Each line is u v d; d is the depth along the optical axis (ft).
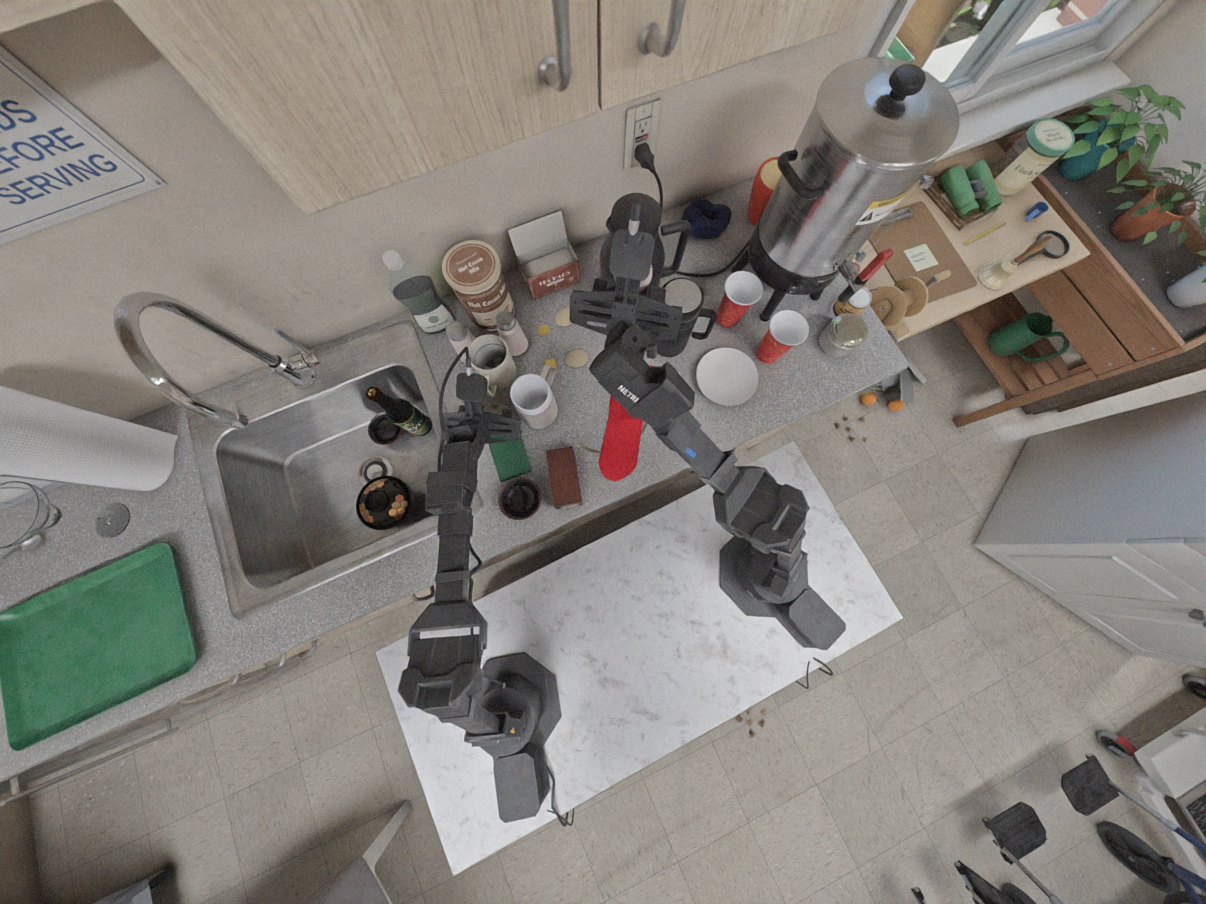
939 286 3.633
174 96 1.470
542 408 2.419
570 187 2.590
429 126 1.034
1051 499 4.874
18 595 2.501
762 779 4.867
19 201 1.530
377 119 0.971
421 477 3.243
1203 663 4.494
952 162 3.970
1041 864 4.661
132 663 2.402
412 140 1.047
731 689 2.759
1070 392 5.314
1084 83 3.727
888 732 4.982
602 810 4.793
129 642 2.429
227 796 4.814
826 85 1.814
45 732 2.304
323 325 2.756
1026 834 4.270
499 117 1.086
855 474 5.723
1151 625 4.537
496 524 2.607
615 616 2.866
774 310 2.839
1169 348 3.593
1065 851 4.690
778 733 4.980
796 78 2.550
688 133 2.592
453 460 2.017
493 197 2.422
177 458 2.704
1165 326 3.564
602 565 2.945
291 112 0.890
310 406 2.880
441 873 4.645
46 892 4.580
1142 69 3.751
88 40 1.270
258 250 2.113
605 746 2.680
